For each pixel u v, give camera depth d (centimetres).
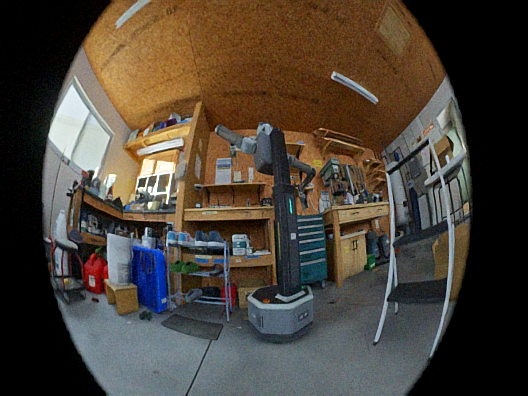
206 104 184.1
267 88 170.4
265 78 155.3
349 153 257.0
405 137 166.3
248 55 123.2
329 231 206.1
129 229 177.9
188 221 147.4
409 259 82.6
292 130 252.4
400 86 84.9
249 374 37.2
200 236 100.1
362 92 138.2
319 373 29.9
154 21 43.2
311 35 91.2
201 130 189.2
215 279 176.5
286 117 222.6
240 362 45.6
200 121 180.9
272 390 27.0
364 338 36.0
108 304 39.9
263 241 196.2
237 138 108.9
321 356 40.3
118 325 30.7
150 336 43.1
